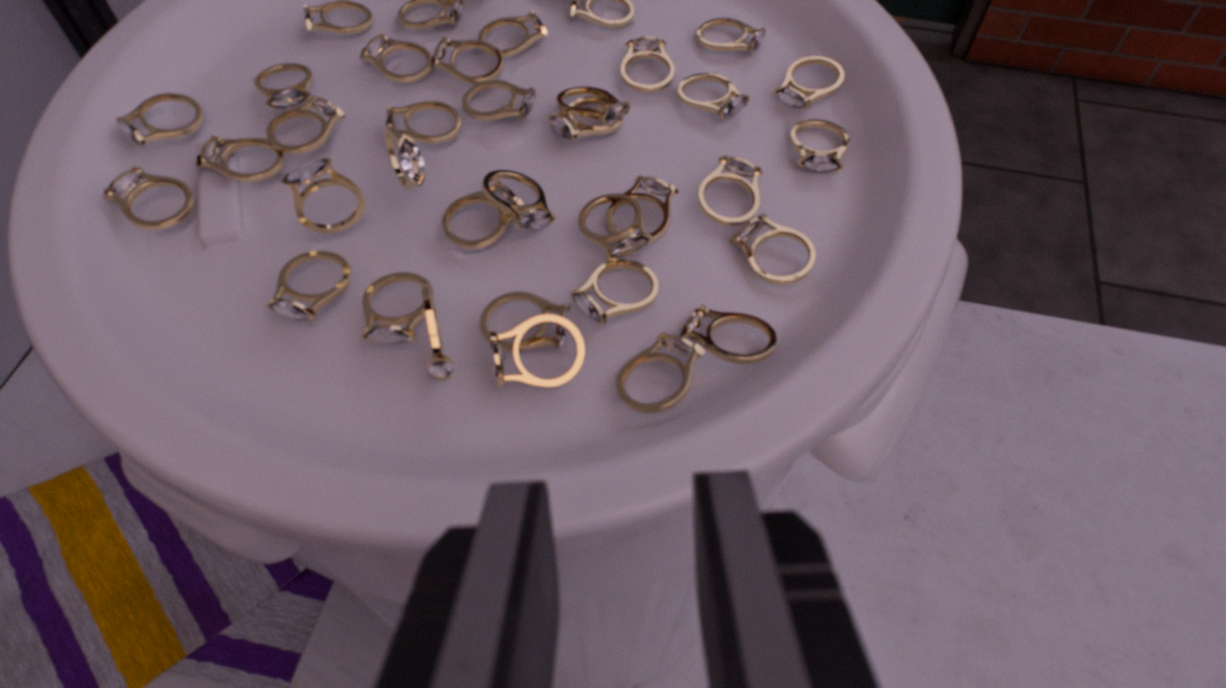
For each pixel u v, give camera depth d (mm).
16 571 548
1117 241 1689
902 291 221
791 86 287
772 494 257
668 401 206
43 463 598
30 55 606
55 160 252
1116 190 1774
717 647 73
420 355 227
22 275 225
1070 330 663
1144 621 529
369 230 254
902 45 284
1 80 587
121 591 539
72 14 611
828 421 199
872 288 223
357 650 520
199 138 279
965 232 1706
